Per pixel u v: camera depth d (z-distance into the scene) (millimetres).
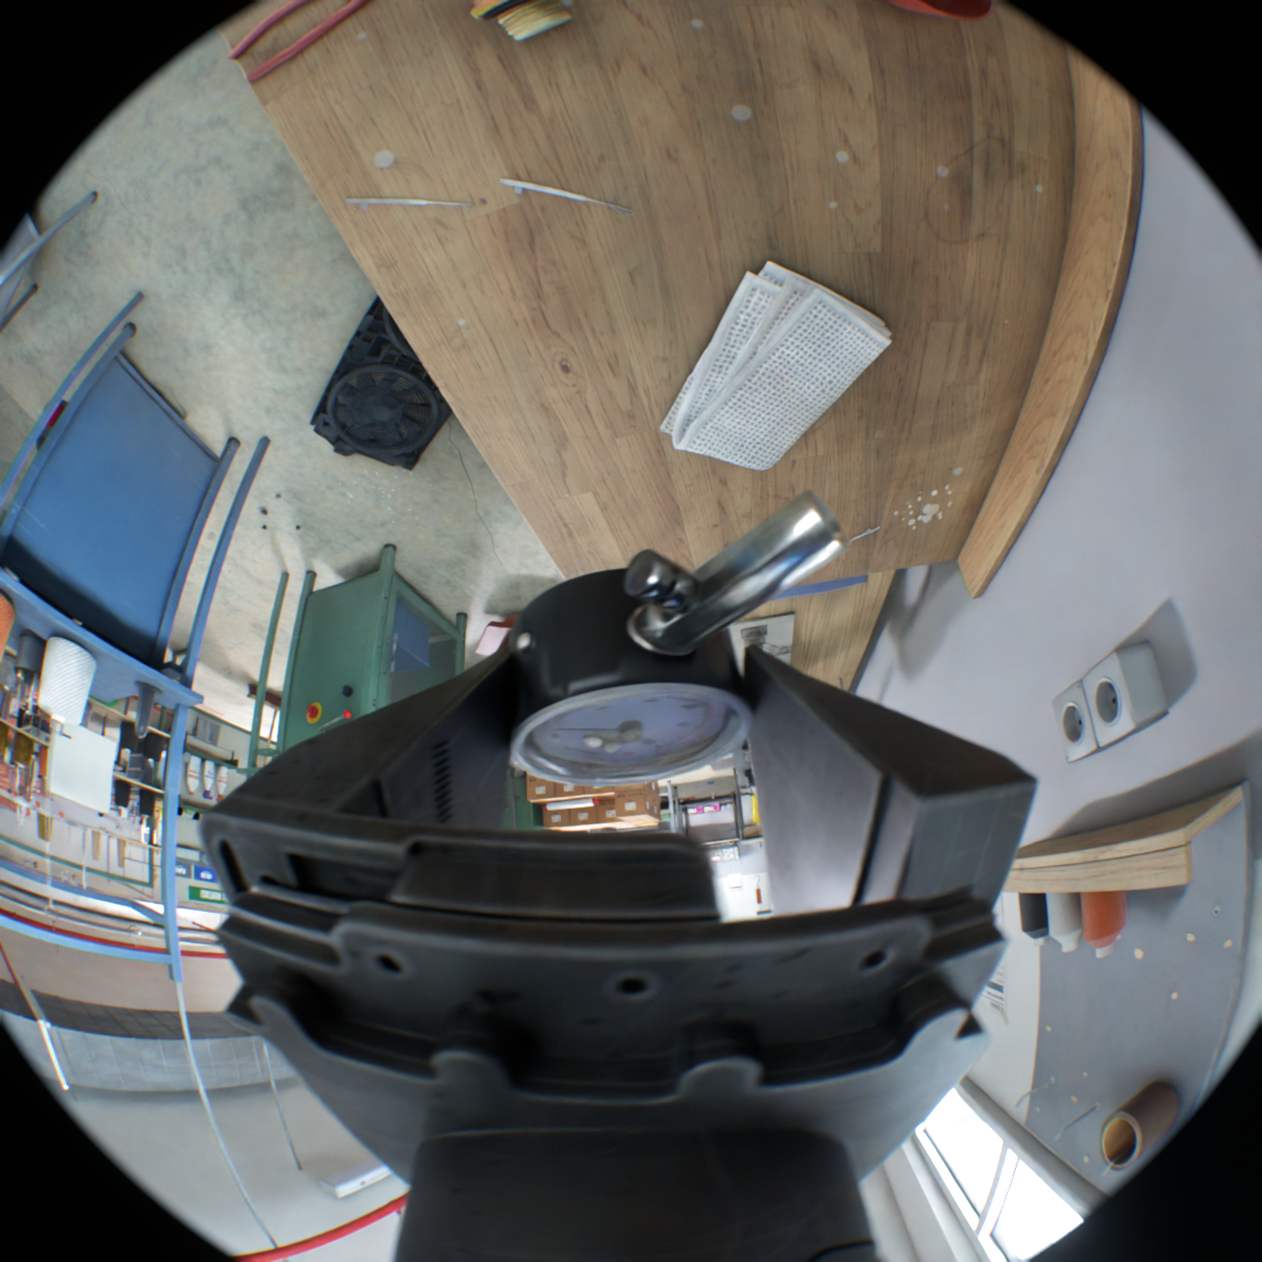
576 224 286
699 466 530
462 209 261
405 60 138
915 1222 522
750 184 258
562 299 344
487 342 372
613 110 204
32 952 1186
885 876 58
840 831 71
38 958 1192
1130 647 319
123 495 884
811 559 84
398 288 309
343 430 1363
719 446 474
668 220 287
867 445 505
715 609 94
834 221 280
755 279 327
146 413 933
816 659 1368
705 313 364
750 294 339
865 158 225
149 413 945
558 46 152
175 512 1090
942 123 176
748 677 123
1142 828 249
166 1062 997
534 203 266
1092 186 152
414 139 200
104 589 825
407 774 67
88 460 738
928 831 53
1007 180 203
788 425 455
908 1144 894
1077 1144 170
